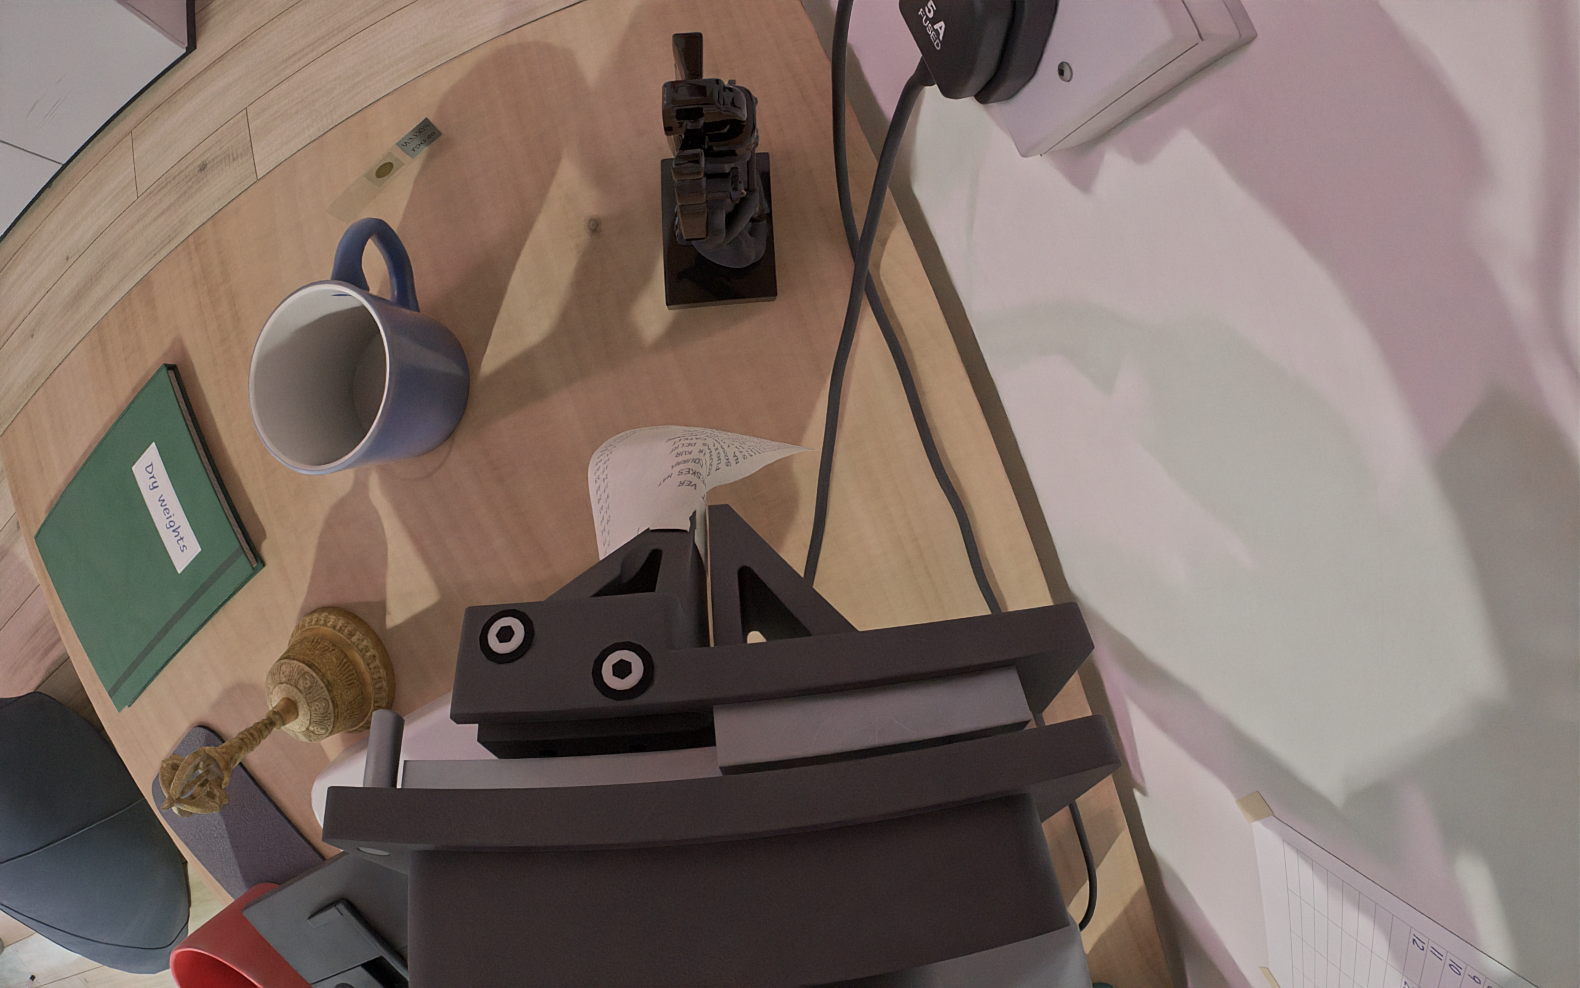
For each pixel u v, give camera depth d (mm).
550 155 285
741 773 75
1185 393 226
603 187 297
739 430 335
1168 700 347
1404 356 130
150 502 222
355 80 755
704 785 67
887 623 371
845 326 304
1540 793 118
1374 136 108
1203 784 343
